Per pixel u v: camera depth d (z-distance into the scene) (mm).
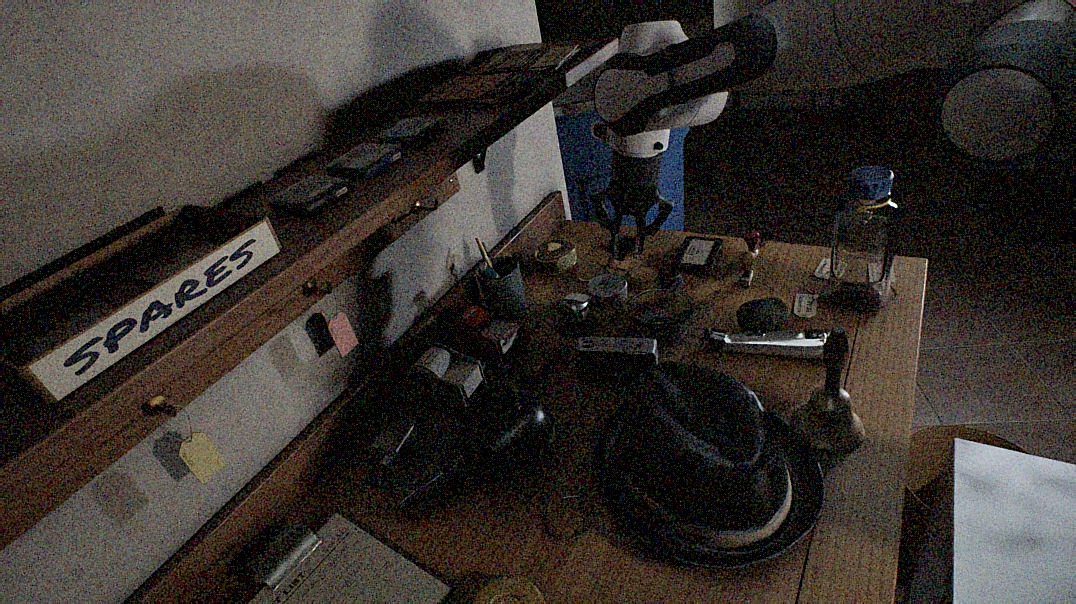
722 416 642
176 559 663
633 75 684
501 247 1116
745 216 2666
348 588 665
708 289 1003
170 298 452
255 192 678
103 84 545
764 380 811
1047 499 697
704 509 607
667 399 677
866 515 626
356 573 679
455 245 1027
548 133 1231
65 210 535
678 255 1076
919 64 508
